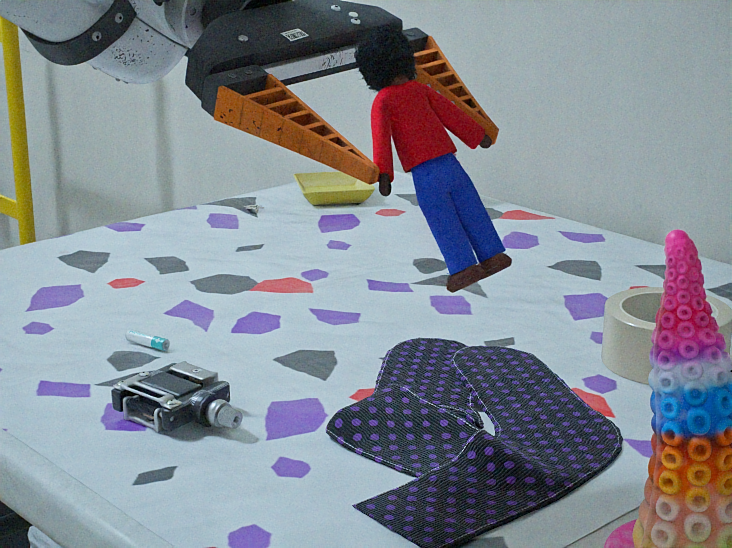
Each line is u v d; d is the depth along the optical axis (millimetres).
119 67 834
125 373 1086
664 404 753
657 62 1394
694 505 755
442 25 1614
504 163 1589
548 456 942
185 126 2076
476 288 1279
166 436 977
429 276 1311
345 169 706
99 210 2335
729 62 1331
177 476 920
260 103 727
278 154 1915
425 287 1282
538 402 1026
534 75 1523
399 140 719
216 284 1289
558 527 856
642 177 1442
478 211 729
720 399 745
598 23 1440
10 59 1962
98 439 973
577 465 930
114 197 2286
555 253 1381
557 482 901
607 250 1390
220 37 754
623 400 1036
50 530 916
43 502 915
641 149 1435
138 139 2187
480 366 1086
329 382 1070
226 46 747
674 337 751
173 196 2147
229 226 1466
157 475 921
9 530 1319
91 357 1113
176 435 979
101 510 877
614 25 1425
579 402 1025
